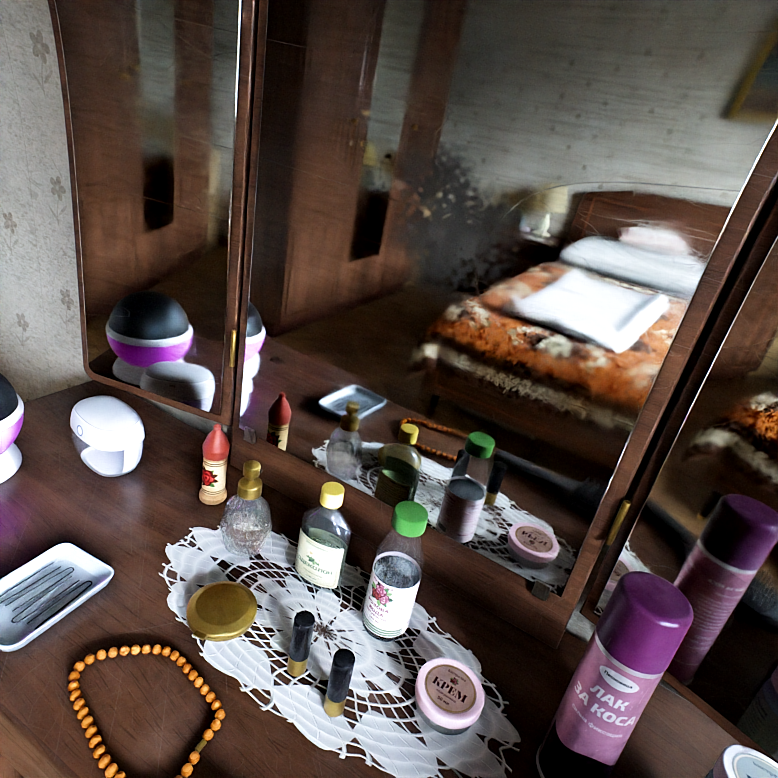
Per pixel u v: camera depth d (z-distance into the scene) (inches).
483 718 21.28
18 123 35.30
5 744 22.00
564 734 18.73
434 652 23.40
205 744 18.78
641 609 15.95
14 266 40.43
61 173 34.83
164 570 24.74
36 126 34.59
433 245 21.49
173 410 36.55
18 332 42.89
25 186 36.96
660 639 15.91
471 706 20.51
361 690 21.41
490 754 20.21
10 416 26.89
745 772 16.99
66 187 35.00
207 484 28.38
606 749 18.00
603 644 17.05
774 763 17.47
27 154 35.84
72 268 37.22
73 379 41.19
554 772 19.29
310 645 21.08
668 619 15.76
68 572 23.76
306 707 20.50
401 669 22.45
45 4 31.07
